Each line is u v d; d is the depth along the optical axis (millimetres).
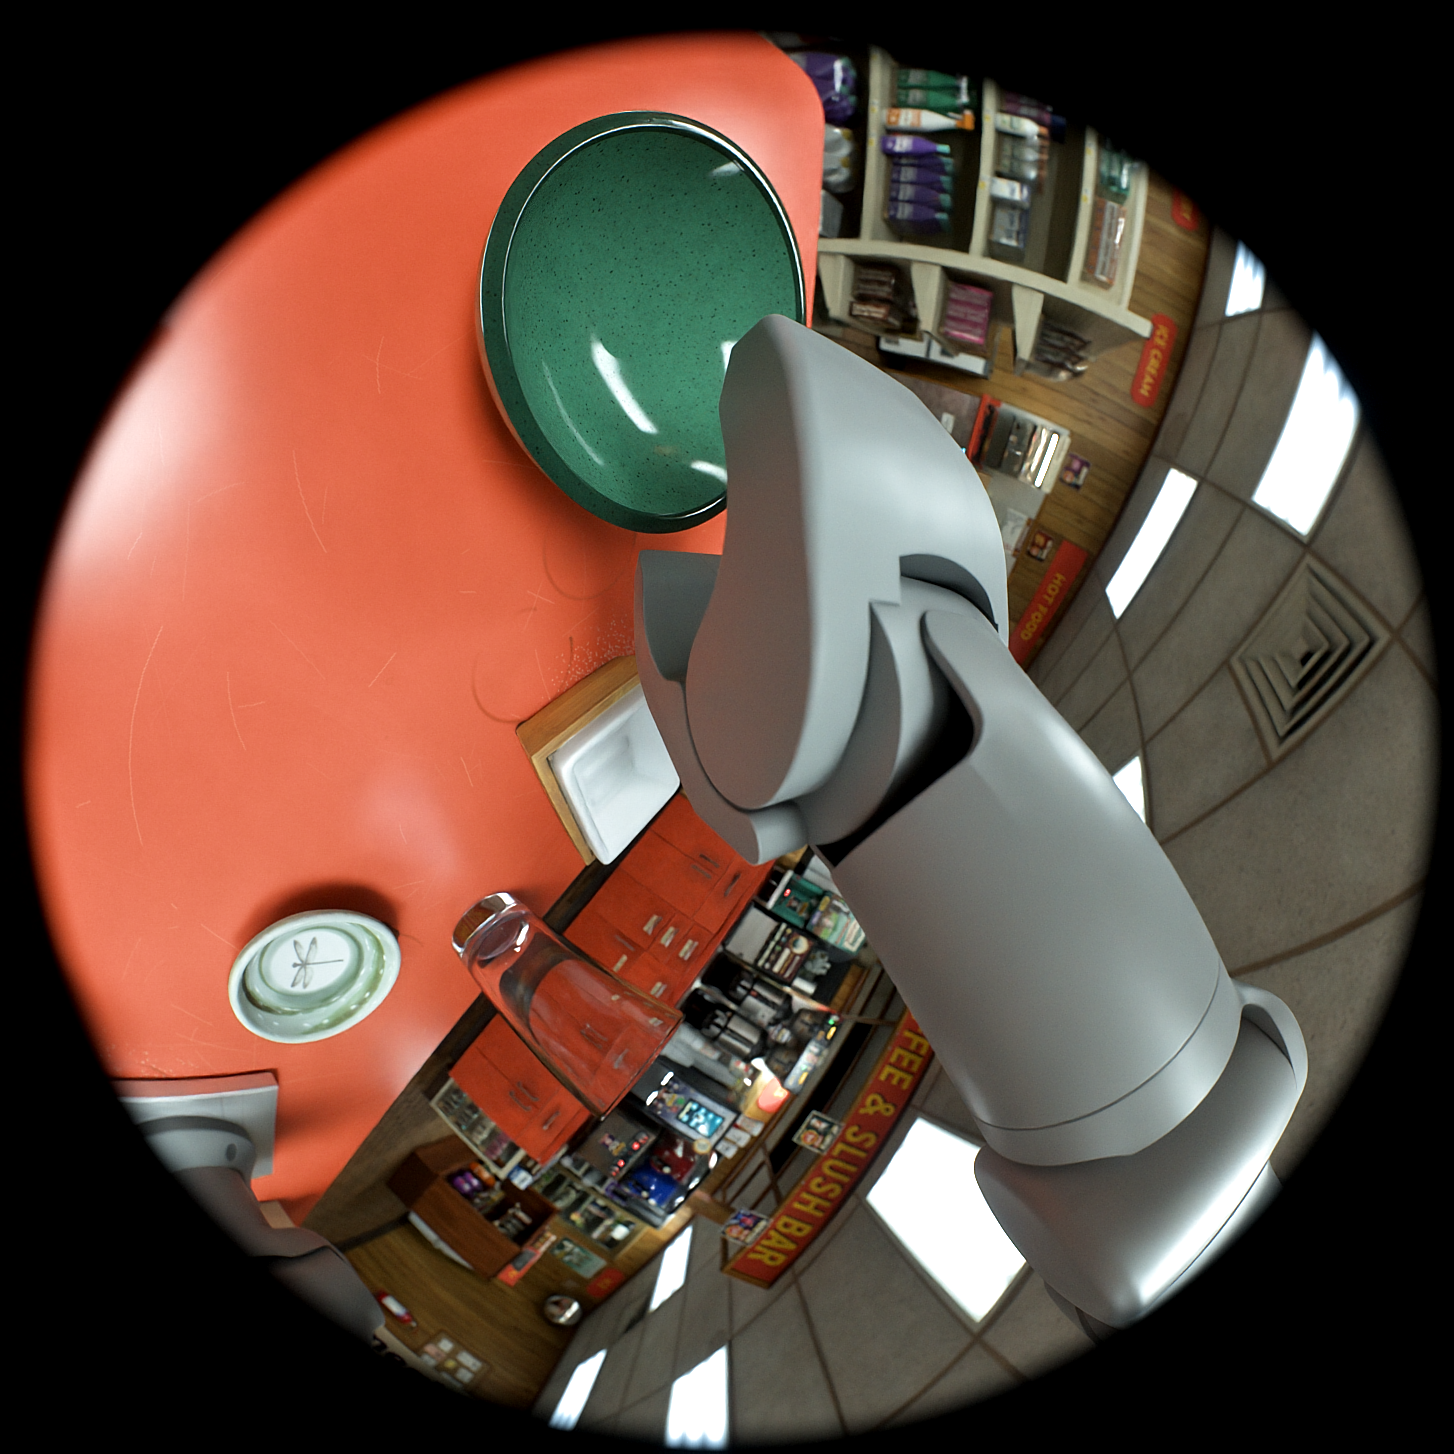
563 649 199
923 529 67
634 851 2331
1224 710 767
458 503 110
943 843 55
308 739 93
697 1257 1462
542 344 84
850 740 71
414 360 62
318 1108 100
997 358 1793
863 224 494
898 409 67
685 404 154
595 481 117
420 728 140
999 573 89
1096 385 1441
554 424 100
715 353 142
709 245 87
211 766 57
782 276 107
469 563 128
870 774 68
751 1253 959
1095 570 2431
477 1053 1517
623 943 2000
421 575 112
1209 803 746
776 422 55
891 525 61
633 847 2426
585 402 116
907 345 1751
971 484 81
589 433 121
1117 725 1585
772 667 67
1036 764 52
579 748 177
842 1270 680
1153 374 1029
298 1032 83
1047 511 2476
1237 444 542
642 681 127
